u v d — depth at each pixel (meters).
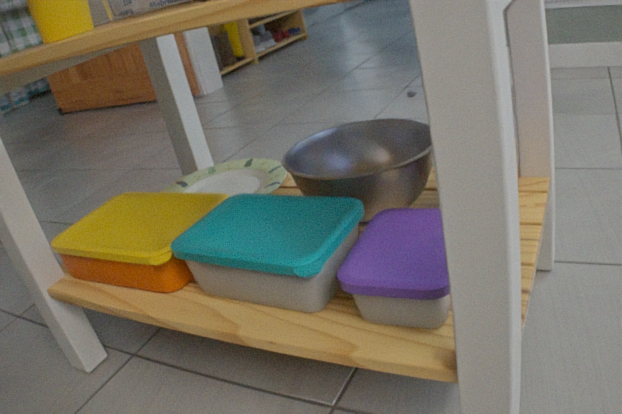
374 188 0.586
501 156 0.292
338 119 1.598
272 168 0.844
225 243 0.532
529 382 0.553
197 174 0.889
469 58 0.273
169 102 0.885
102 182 1.538
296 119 1.693
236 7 0.328
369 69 2.148
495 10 0.269
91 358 0.724
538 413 0.510
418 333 0.450
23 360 0.782
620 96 1.302
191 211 0.654
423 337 0.444
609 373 0.530
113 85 2.550
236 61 2.728
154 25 0.364
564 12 1.559
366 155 0.751
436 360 0.415
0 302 0.978
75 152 1.962
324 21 4.082
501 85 0.279
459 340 0.372
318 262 0.464
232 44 2.756
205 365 0.702
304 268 0.459
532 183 0.650
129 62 2.443
